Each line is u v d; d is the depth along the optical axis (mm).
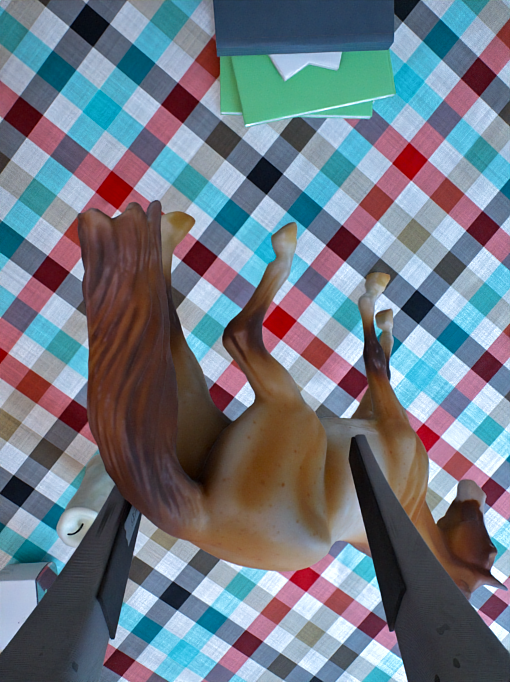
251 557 133
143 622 574
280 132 497
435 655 87
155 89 482
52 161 486
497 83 504
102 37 471
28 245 497
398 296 533
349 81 476
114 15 469
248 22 428
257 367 149
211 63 482
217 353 529
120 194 495
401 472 187
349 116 495
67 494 542
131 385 110
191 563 566
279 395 149
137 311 113
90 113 481
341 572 582
